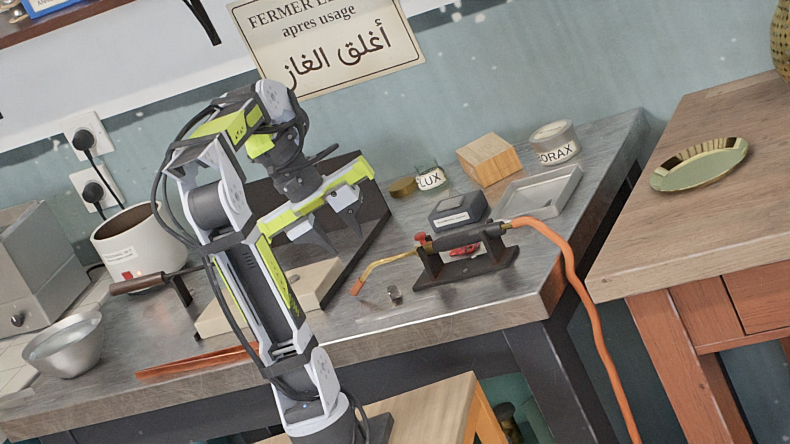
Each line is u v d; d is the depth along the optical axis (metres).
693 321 2.676
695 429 2.771
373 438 2.646
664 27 3.055
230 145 2.536
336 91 3.322
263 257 2.538
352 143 3.372
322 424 2.592
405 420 2.688
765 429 3.426
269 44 3.309
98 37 3.422
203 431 3.100
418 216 3.158
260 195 3.283
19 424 3.178
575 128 3.191
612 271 2.640
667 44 3.070
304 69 3.314
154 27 3.372
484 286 2.789
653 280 2.617
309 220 2.785
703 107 3.019
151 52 3.403
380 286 2.966
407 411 2.710
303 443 2.610
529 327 2.765
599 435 2.852
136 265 3.382
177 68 3.404
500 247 2.835
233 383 2.972
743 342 2.668
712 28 3.030
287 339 2.629
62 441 3.210
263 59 3.330
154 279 3.256
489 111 3.245
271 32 3.294
